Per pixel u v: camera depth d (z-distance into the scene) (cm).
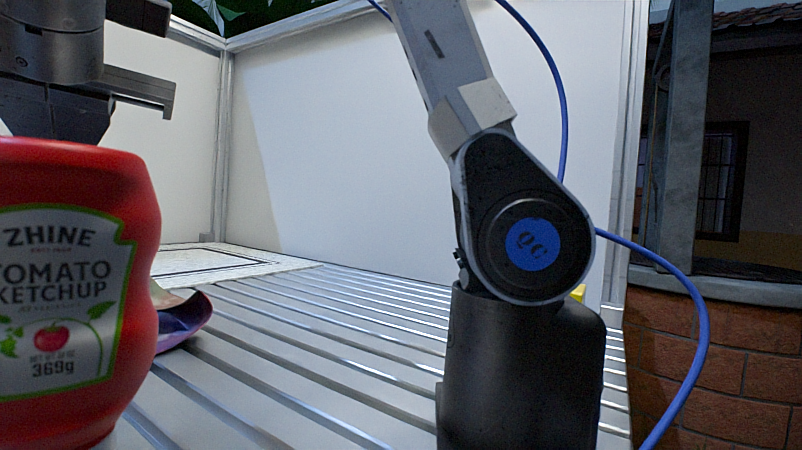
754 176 344.7
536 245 16.8
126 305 15.4
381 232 70.1
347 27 74.9
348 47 74.7
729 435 127.5
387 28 69.4
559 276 16.8
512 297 17.2
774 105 336.1
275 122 87.2
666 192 138.2
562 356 18.6
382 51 70.0
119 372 15.1
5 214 12.2
